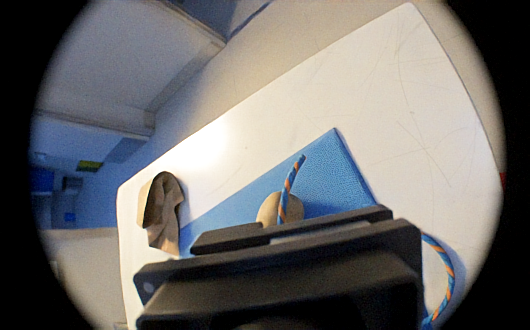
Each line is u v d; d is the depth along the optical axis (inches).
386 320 2.71
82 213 171.10
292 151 8.99
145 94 73.79
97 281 52.89
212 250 3.43
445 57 5.80
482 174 5.00
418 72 6.31
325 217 3.49
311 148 8.39
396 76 6.74
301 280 2.25
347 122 7.66
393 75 6.80
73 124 63.61
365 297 2.69
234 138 11.34
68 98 60.49
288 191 5.53
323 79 8.45
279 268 2.58
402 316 2.33
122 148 87.78
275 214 6.96
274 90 9.99
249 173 10.38
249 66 53.30
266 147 9.90
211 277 2.66
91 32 45.11
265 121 10.12
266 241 3.37
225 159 11.61
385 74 6.97
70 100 60.93
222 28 63.20
